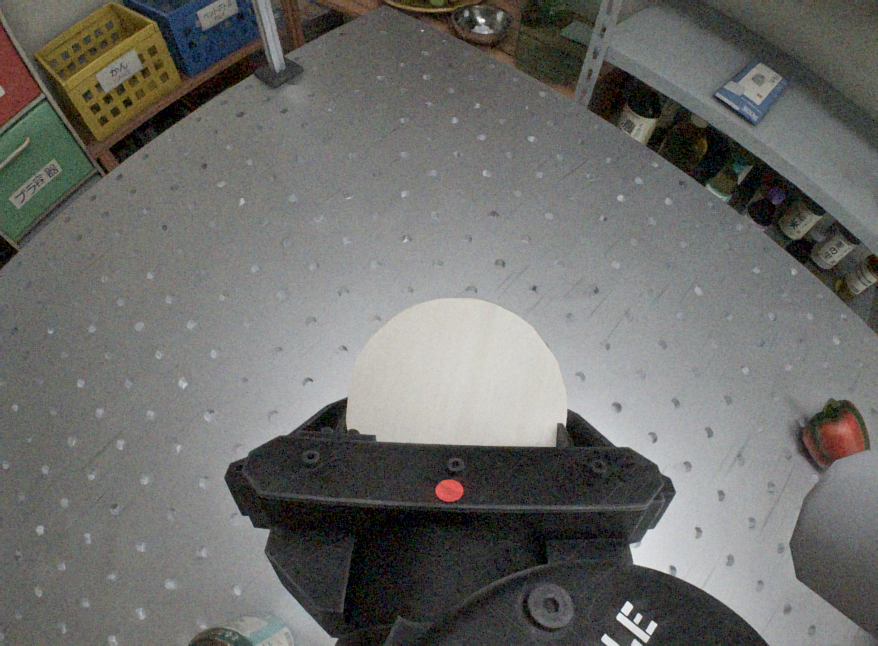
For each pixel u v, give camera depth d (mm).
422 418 171
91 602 381
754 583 417
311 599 121
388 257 553
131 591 391
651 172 631
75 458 440
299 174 601
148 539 414
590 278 553
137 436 456
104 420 460
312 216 574
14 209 997
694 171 1016
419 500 114
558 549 136
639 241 579
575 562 58
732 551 431
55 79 941
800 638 389
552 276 552
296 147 621
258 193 587
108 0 1100
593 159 633
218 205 578
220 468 449
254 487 115
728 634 51
